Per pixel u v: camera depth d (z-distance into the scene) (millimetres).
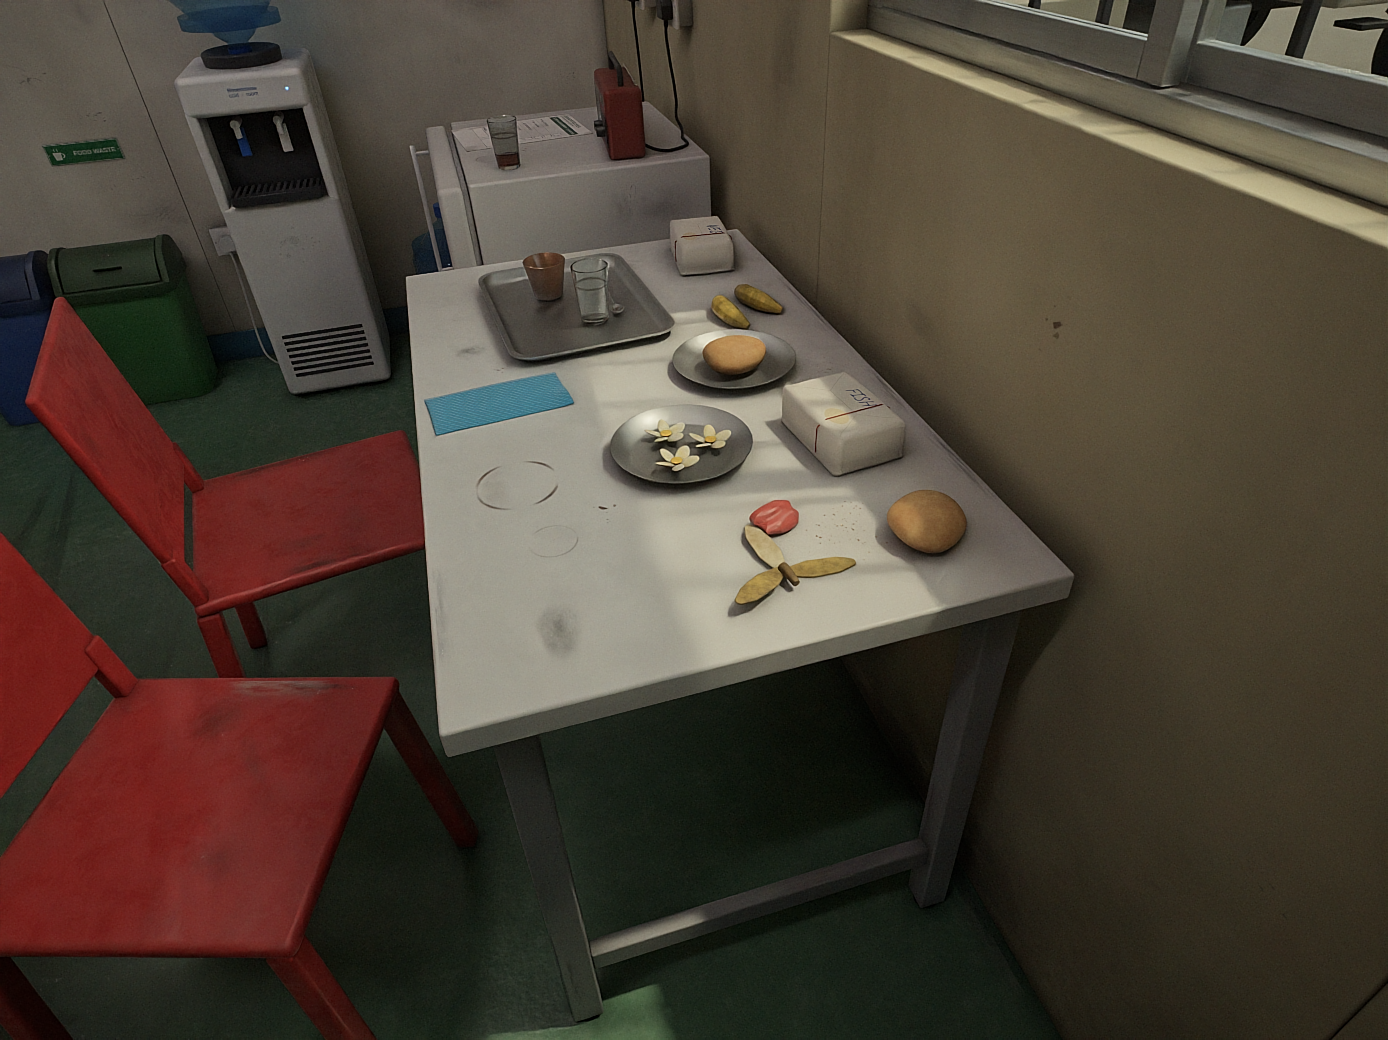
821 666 1823
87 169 2603
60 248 2591
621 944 1207
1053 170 884
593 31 2778
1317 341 644
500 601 936
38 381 1166
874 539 995
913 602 912
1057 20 929
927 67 1073
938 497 978
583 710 834
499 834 1539
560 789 1608
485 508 1070
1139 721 932
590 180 1814
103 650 1207
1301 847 756
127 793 1108
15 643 1084
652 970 1343
